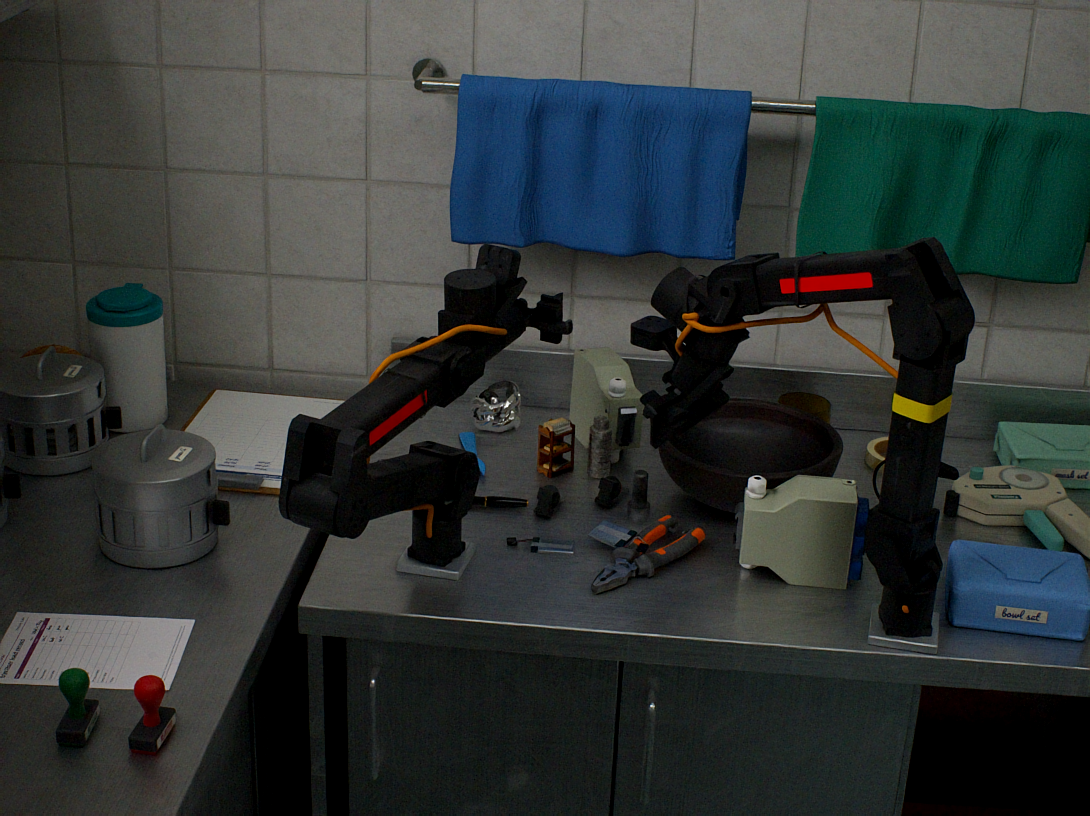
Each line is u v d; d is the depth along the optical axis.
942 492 2.298
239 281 2.507
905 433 1.843
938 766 2.703
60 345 2.475
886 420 2.467
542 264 2.449
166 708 1.726
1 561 2.031
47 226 2.503
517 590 2.015
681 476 2.168
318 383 2.561
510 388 2.452
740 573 2.072
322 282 2.495
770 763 2.019
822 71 2.296
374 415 1.815
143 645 1.870
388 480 1.870
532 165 2.288
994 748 2.679
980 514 2.207
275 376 2.563
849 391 2.455
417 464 1.946
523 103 2.250
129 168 2.455
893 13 2.255
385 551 2.092
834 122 2.227
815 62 2.292
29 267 2.532
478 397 2.436
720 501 2.151
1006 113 2.206
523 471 2.313
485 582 2.030
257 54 2.366
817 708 1.982
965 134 2.222
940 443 1.861
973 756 2.689
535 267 2.451
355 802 2.104
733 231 2.298
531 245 2.439
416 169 2.411
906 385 1.825
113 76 2.400
